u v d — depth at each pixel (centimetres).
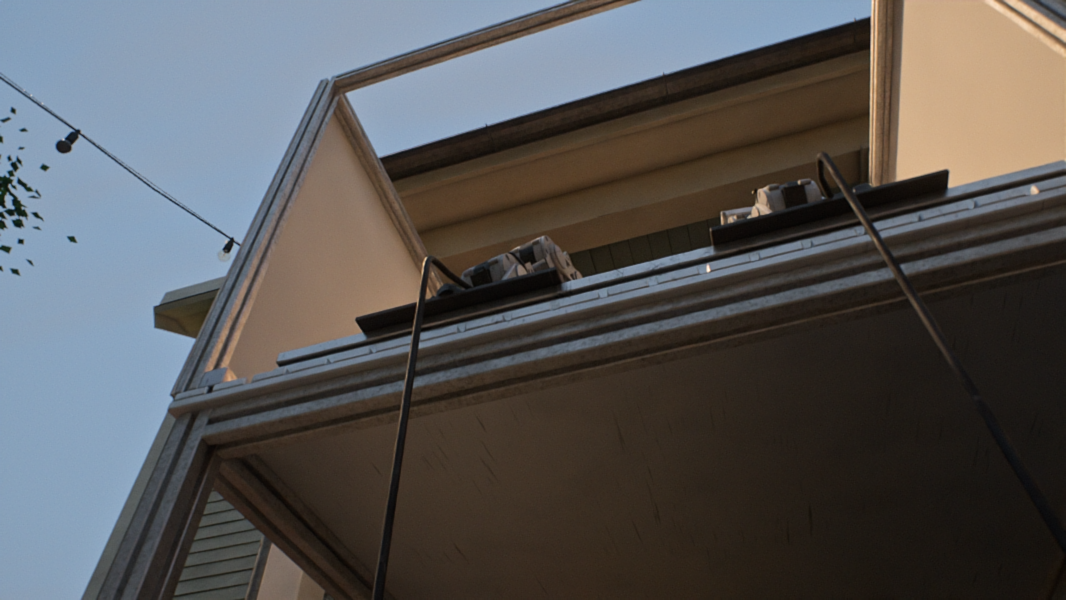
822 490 90.0
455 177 259.6
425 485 86.7
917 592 110.7
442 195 267.6
